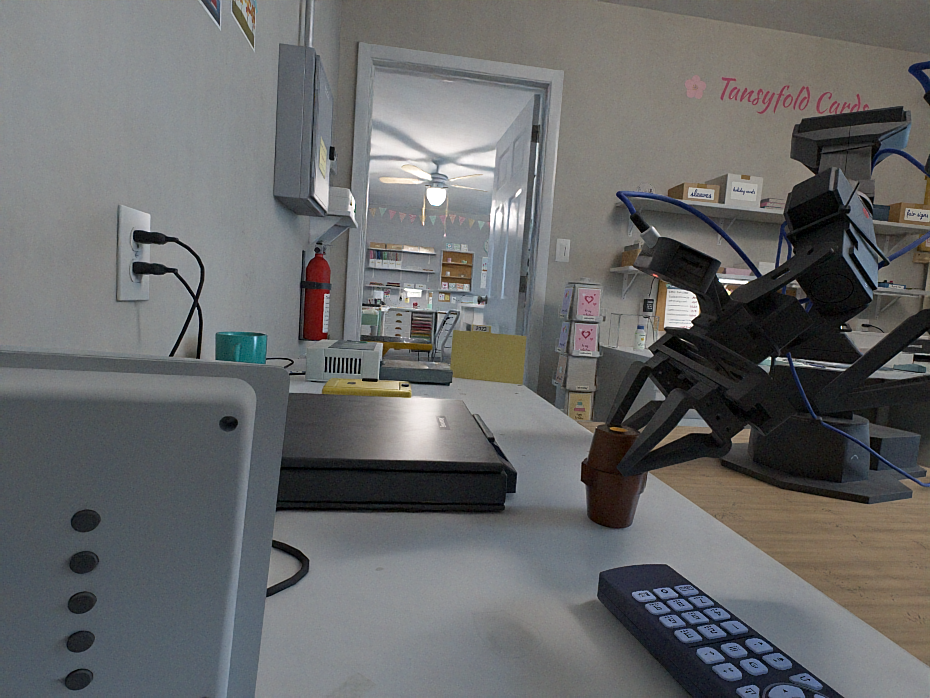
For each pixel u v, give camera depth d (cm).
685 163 256.3
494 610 27.7
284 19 128.9
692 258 34.9
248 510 16.0
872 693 23.4
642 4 243.2
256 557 16.4
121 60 57.8
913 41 257.8
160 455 13.4
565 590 30.1
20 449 12.1
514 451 58.2
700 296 37.4
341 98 231.4
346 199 181.8
